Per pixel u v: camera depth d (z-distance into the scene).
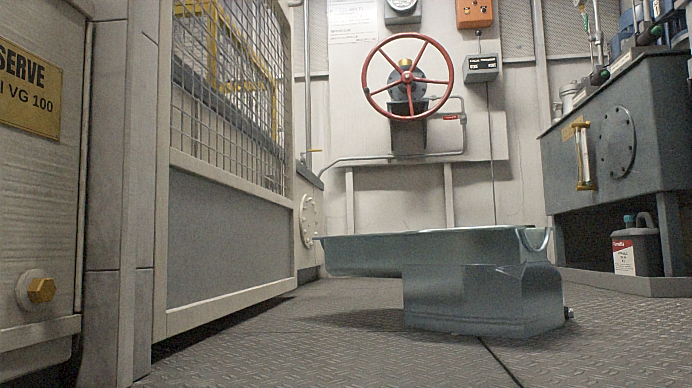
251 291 1.104
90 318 0.551
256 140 1.258
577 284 1.759
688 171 1.336
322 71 2.732
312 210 2.195
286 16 1.599
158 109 0.703
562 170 2.128
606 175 1.684
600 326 0.868
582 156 1.808
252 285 1.157
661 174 1.344
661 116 1.362
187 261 0.809
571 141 2.005
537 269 0.831
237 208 1.072
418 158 2.566
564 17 2.616
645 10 1.585
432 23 2.648
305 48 2.609
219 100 1.090
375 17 2.689
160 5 0.723
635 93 1.459
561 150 2.130
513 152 2.588
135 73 0.594
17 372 0.451
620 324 0.883
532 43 2.619
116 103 0.581
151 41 0.653
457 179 2.605
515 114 2.612
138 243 0.599
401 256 0.936
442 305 0.855
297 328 0.944
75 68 0.552
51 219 0.504
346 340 0.805
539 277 0.833
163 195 0.707
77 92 0.554
